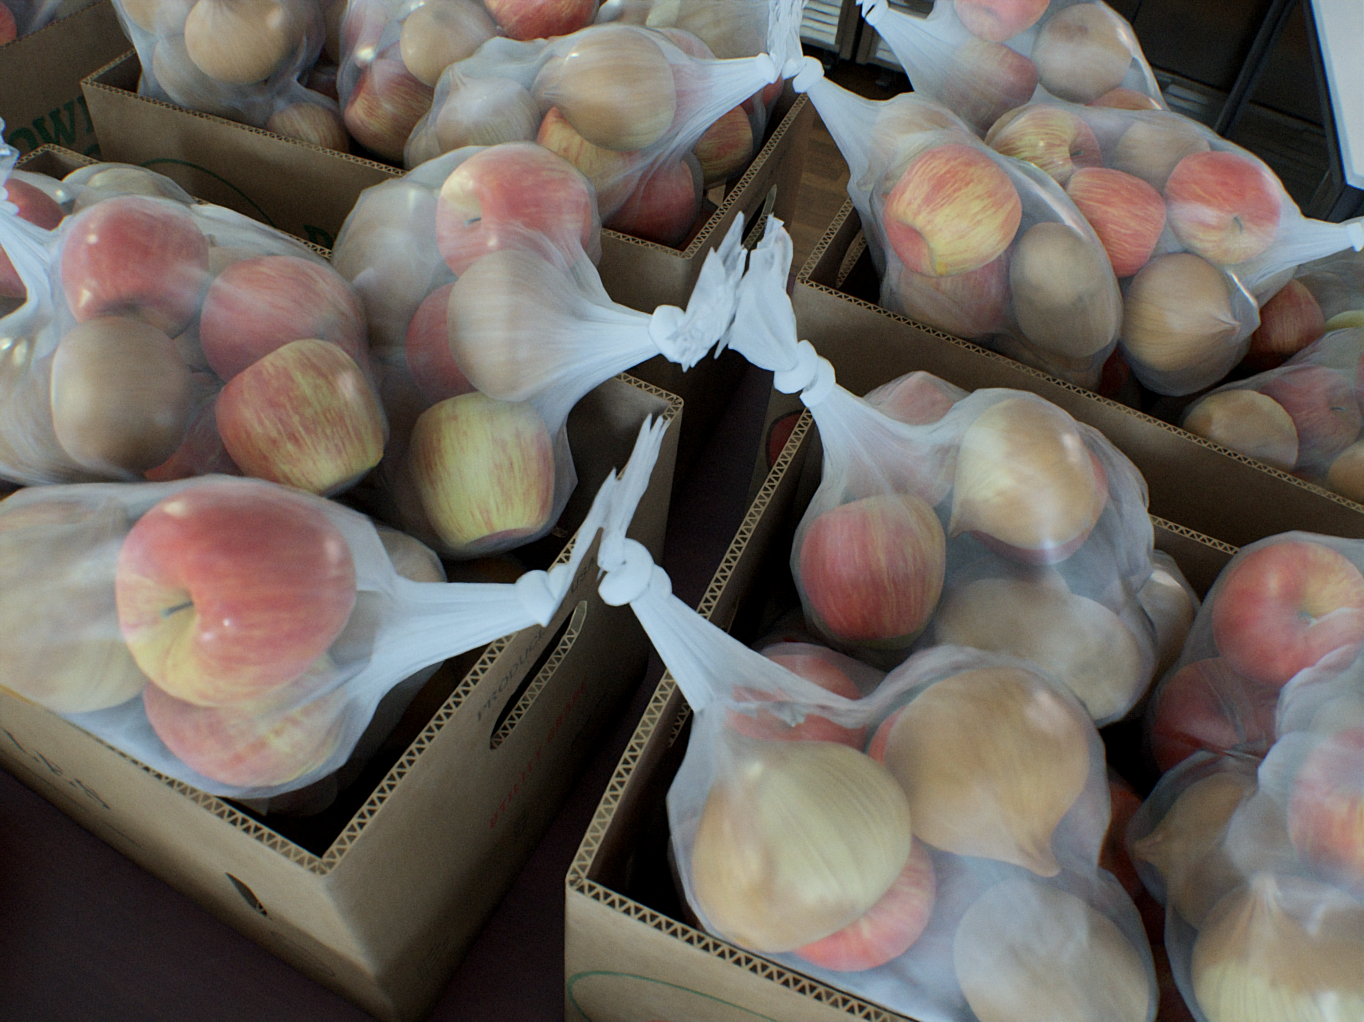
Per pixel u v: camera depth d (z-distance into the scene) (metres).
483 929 0.617
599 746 0.705
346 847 0.373
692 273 0.643
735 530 0.853
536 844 0.653
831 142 2.789
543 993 0.602
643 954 0.394
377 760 0.674
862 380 0.652
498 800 0.526
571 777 0.664
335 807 0.649
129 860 0.620
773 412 0.706
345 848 0.373
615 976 0.433
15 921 0.584
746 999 0.384
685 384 0.738
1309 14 1.819
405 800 0.404
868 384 0.652
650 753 0.436
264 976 0.587
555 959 0.617
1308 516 0.570
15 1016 0.549
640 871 0.570
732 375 0.905
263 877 0.416
